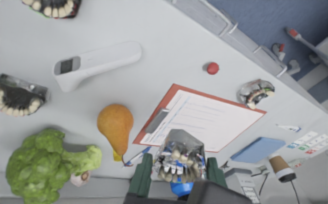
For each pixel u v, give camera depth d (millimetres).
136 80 354
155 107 420
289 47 1573
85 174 515
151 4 263
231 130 556
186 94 404
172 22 287
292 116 578
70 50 287
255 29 1379
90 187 575
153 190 695
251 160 740
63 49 283
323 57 1193
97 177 609
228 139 593
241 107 481
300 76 1753
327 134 742
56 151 348
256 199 766
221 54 351
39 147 346
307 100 532
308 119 615
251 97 413
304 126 647
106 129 343
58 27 260
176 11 277
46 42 271
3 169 473
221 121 509
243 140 630
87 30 270
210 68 342
